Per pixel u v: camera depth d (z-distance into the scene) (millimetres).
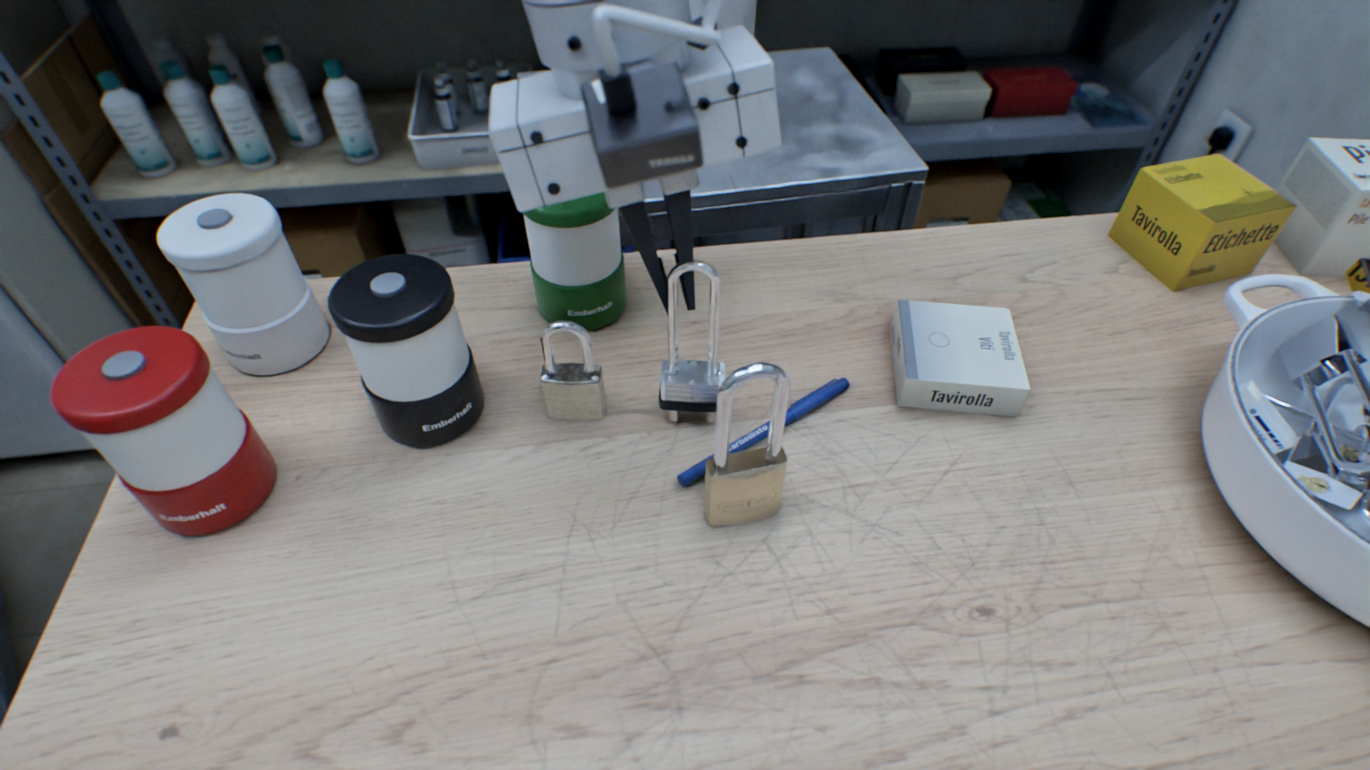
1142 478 508
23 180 1368
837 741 388
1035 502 493
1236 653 425
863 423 536
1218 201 615
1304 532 421
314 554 457
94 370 404
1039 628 433
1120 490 500
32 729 385
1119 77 1838
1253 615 441
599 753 382
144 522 470
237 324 520
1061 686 410
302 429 523
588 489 493
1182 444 529
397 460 506
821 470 507
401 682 405
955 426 536
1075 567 460
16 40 1386
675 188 402
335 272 1669
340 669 409
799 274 651
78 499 1539
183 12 1557
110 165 1484
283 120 1506
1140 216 659
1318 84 1346
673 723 393
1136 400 557
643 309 616
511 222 1955
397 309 443
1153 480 507
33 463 1598
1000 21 1852
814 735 390
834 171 790
